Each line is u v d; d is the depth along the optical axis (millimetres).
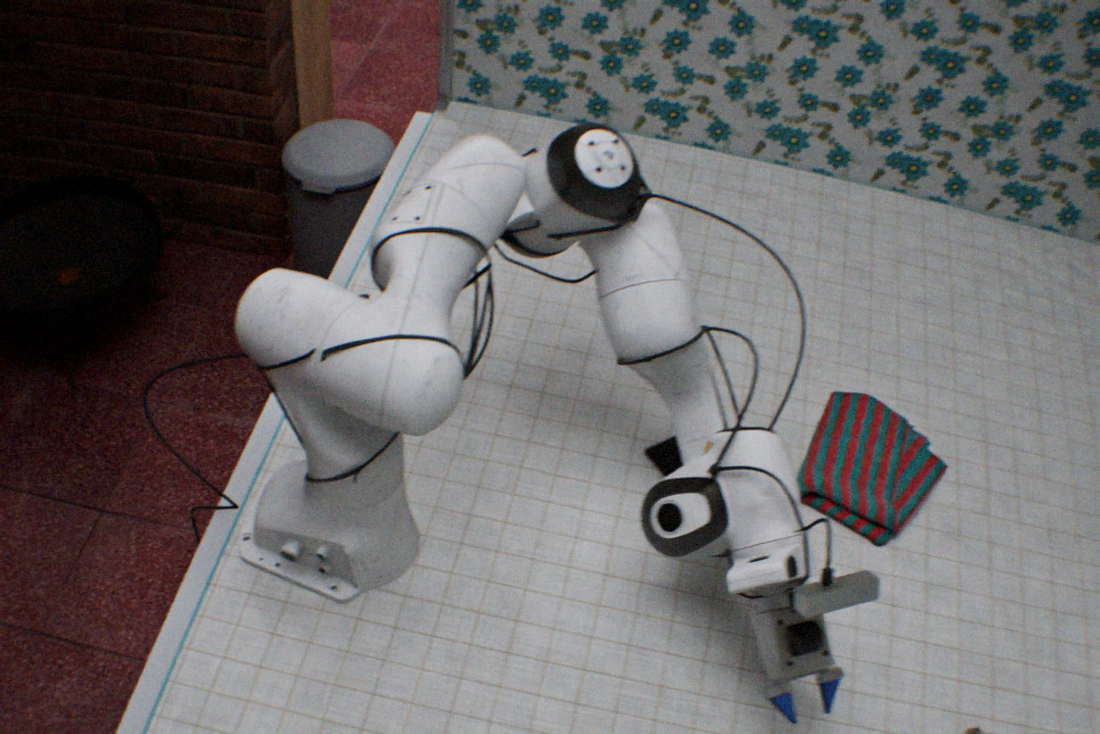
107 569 2176
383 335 1094
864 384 1672
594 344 1661
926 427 1635
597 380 1619
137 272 2281
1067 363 1755
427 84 3248
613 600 1406
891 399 1660
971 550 1509
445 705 1298
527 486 1496
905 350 1727
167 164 2556
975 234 1927
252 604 1348
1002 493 1576
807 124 1904
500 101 1983
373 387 1090
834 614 1426
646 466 1536
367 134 2455
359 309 1112
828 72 1817
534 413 1571
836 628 1414
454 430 1539
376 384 1088
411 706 1293
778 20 1761
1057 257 1919
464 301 1688
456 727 1284
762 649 1254
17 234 2416
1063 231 1959
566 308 1700
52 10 2251
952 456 1607
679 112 1936
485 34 1879
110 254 2438
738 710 1333
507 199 1215
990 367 1727
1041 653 1422
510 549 1435
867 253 1857
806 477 1507
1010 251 1911
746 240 1840
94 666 2049
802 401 1638
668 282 1276
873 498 1494
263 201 2603
